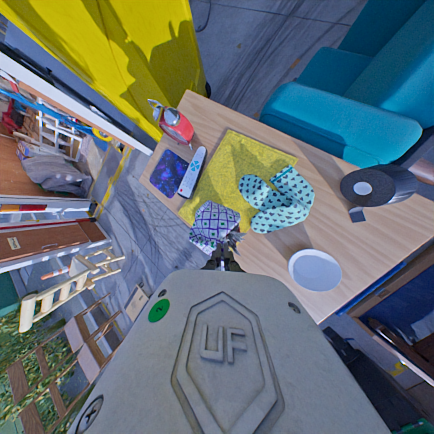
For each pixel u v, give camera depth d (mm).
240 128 303
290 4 1053
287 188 257
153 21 530
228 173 310
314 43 995
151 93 665
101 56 506
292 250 265
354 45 752
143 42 508
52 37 473
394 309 795
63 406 1201
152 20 525
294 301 56
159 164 390
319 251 230
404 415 618
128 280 1774
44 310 1079
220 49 1273
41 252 1224
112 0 386
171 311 52
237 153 302
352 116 265
